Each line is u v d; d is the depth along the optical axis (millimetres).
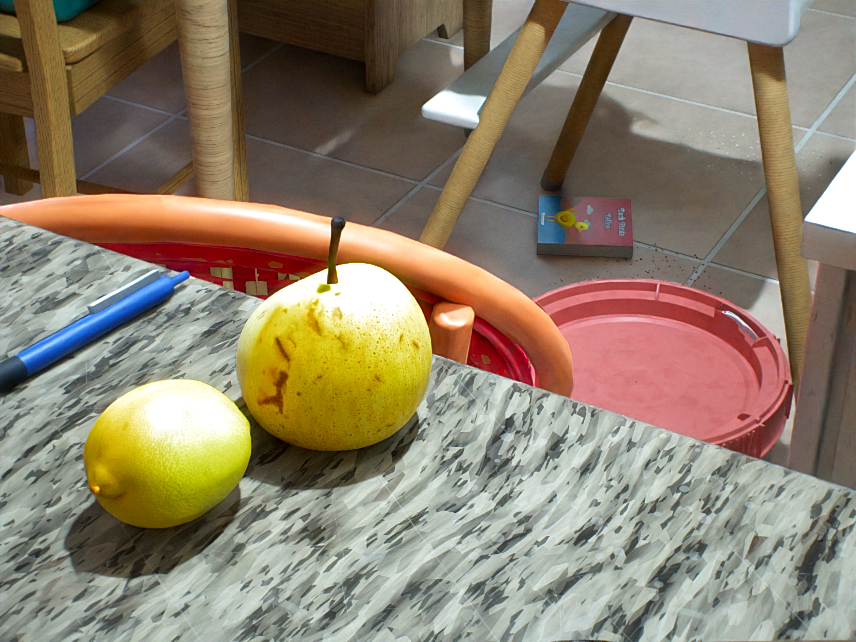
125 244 963
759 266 2490
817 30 3173
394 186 2683
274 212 931
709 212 2619
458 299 982
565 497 631
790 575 597
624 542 611
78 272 759
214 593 588
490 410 676
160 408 589
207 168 2117
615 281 1950
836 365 1150
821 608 583
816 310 1123
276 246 932
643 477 641
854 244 1074
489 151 2099
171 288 736
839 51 3098
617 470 645
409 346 632
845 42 3130
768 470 646
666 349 1897
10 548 607
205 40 2016
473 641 569
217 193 2138
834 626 576
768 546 609
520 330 1019
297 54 3083
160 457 582
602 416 673
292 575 596
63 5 2055
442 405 678
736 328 1885
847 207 1096
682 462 649
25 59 2002
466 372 698
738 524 619
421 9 3008
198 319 729
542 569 599
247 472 643
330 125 2854
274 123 2860
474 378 694
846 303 1122
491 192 2669
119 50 2116
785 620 578
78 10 2079
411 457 651
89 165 2736
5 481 638
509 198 2653
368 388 623
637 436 662
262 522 619
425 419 671
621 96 2947
